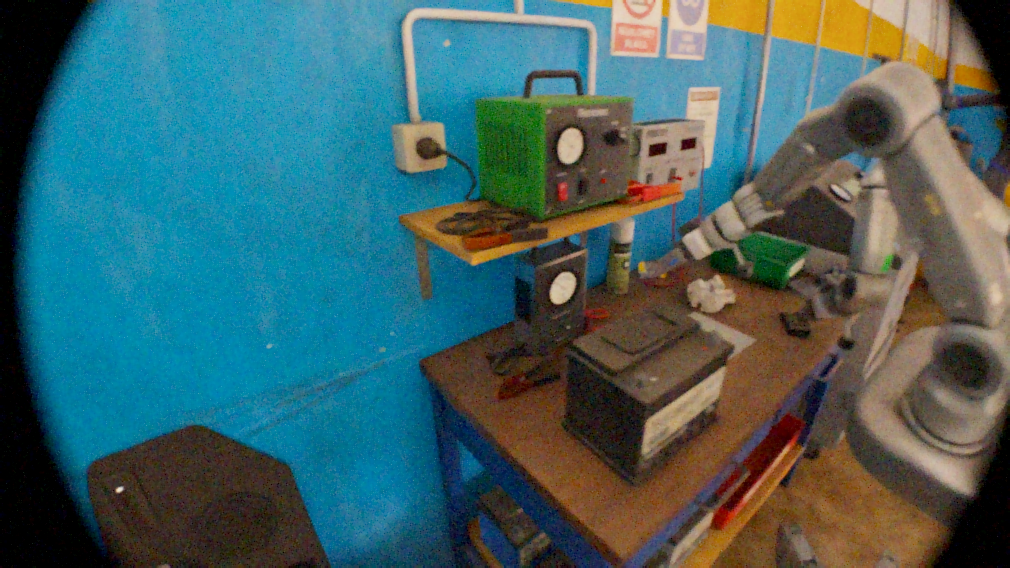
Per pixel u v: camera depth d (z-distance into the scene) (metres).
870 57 2.420
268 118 0.666
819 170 0.586
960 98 2.512
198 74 0.585
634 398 0.627
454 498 1.148
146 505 0.670
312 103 0.701
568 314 1.023
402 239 0.884
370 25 0.716
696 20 1.244
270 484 0.814
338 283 0.828
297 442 0.873
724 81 1.441
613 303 1.229
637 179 1.131
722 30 1.347
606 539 0.600
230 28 0.591
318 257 0.789
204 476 0.737
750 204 0.712
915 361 0.697
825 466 1.668
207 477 0.740
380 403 0.976
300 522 0.861
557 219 0.822
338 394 0.901
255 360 0.770
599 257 1.308
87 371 0.595
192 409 0.721
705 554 1.162
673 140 1.171
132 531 0.654
